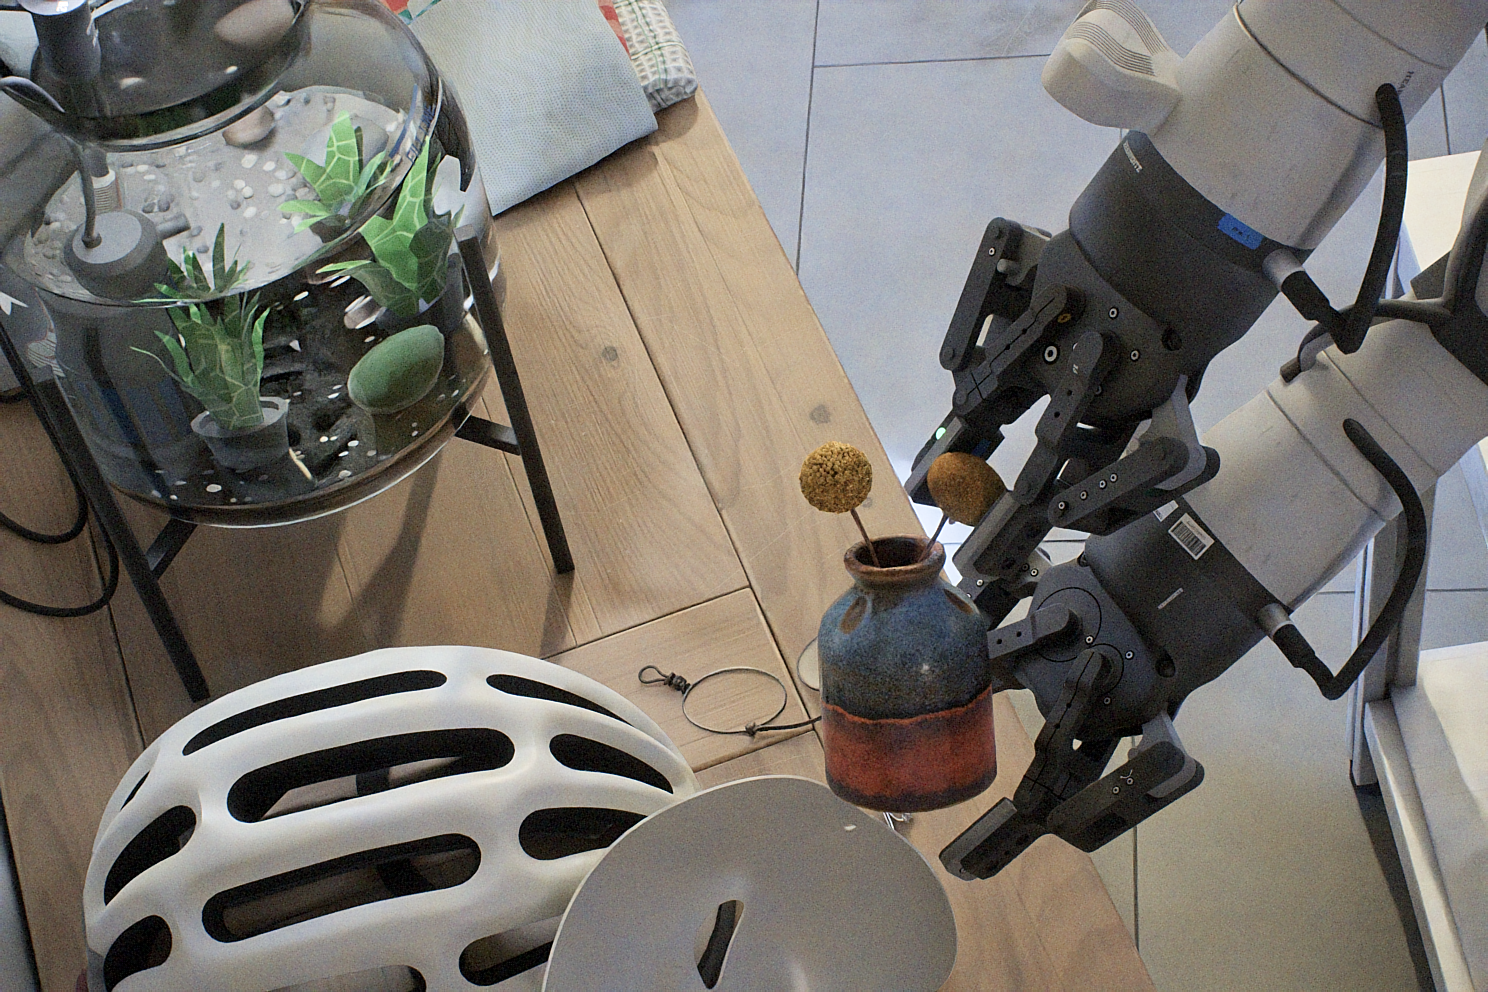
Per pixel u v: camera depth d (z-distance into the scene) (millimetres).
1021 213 2637
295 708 1185
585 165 1531
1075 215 970
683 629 1340
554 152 1530
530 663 1198
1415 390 1052
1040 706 1115
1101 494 973
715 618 1342
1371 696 2089
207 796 1138
